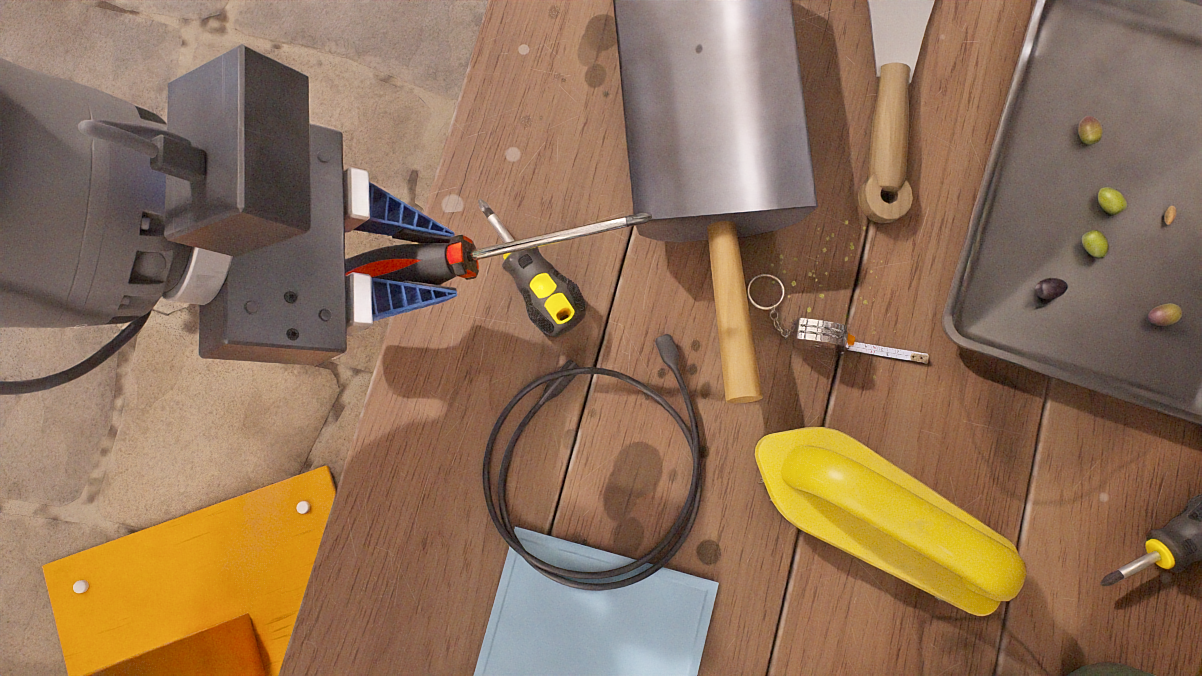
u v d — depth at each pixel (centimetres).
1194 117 60.1
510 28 61.3
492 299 58.3
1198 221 59.0
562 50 61.1
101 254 35.4
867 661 54.8
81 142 34.7
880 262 58.8
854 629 55.1
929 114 60.4
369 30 151.5
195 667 114.5
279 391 141.8
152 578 135.9
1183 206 59.2
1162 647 55.0
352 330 46.1
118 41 151.1
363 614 55.2
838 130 60.2
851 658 54.8
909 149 60.0
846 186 59.6
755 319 58.2
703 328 58.1
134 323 40.8
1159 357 57.6
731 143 59.9
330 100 149.7
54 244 34.2
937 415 57.2
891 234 59.1
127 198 35.6
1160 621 55.2
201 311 42.6
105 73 150.2
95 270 35.6
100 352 38.4
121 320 39.8
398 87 150.3
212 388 141.9
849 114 60.4
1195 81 60.5
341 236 44.9
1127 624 55.2
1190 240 58.8
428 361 57.7
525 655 54.5
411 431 56.9
